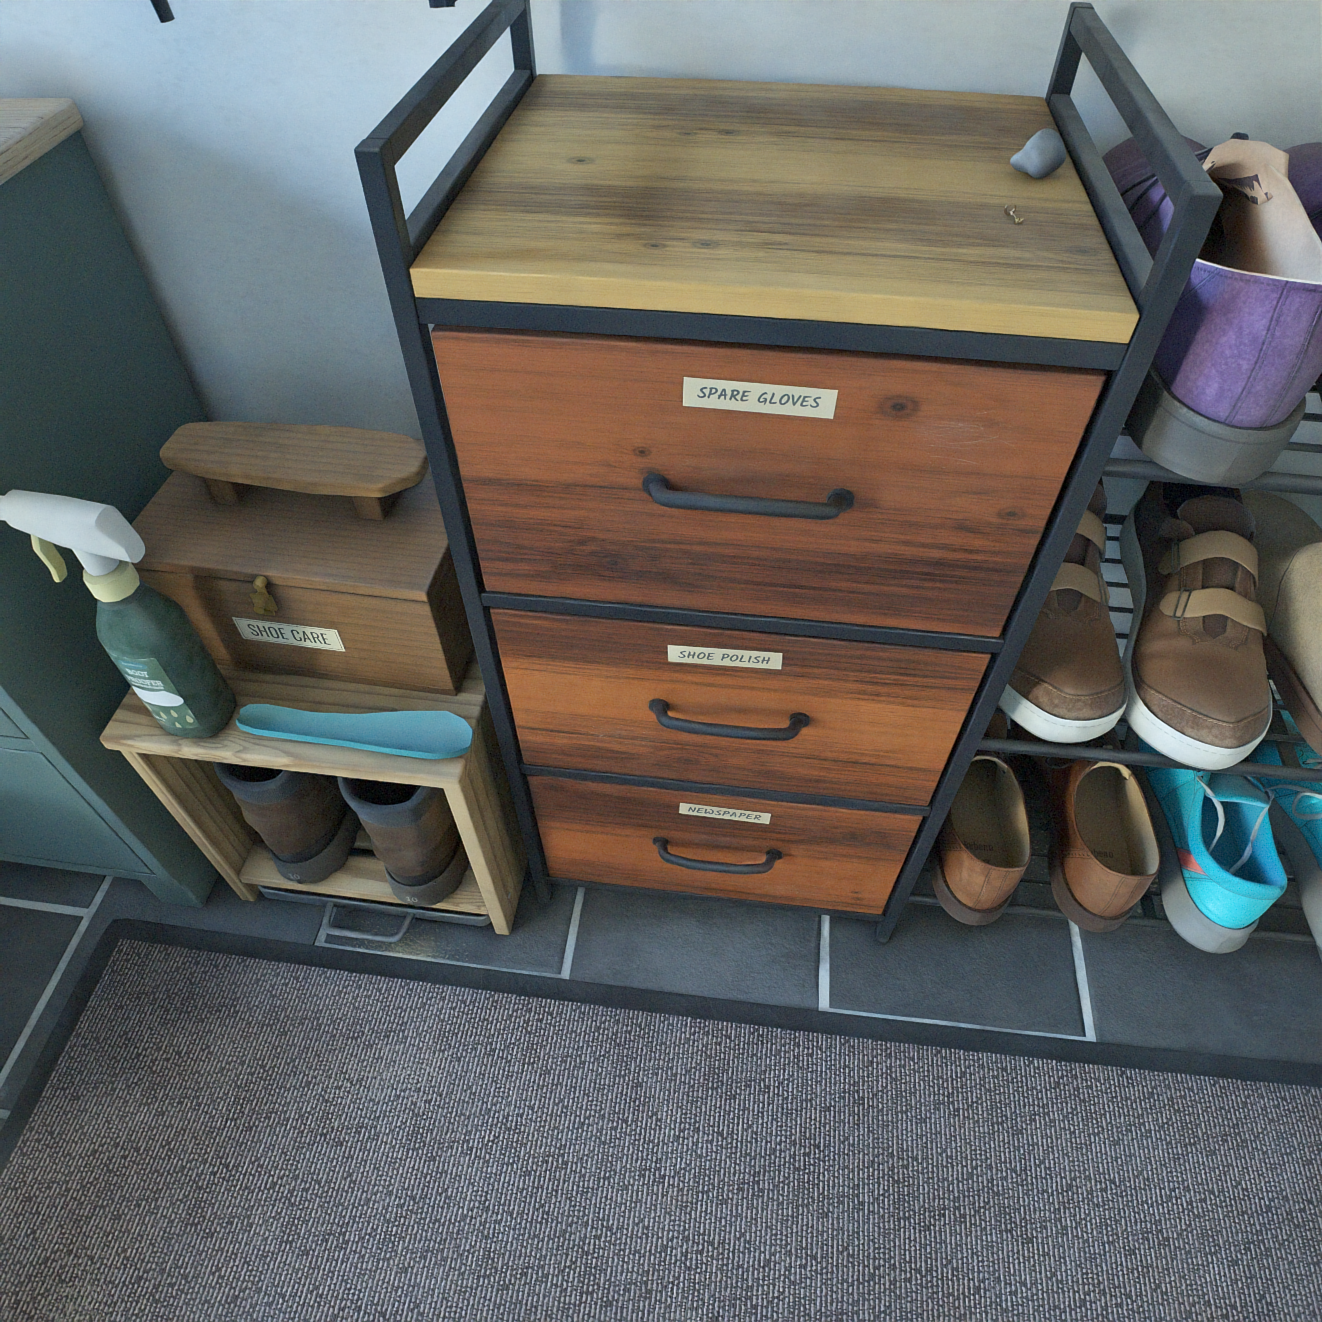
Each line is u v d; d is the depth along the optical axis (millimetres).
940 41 588
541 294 432
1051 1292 732
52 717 719
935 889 857
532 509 541
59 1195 779
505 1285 741
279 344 838
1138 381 425
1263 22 553
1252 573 660
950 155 517
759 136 535
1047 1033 877
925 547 524
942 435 465
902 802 732
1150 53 576
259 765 725
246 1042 868
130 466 784
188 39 643
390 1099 835
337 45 636
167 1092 838
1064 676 635
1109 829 876
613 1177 793
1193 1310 722
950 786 702
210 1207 776
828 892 868
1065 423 450
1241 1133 807
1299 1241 750
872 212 467
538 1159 803
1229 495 729
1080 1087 837
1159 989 902
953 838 815
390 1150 807
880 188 486
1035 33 577
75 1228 763
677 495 489
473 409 491
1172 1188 780
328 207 730
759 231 453
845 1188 785
